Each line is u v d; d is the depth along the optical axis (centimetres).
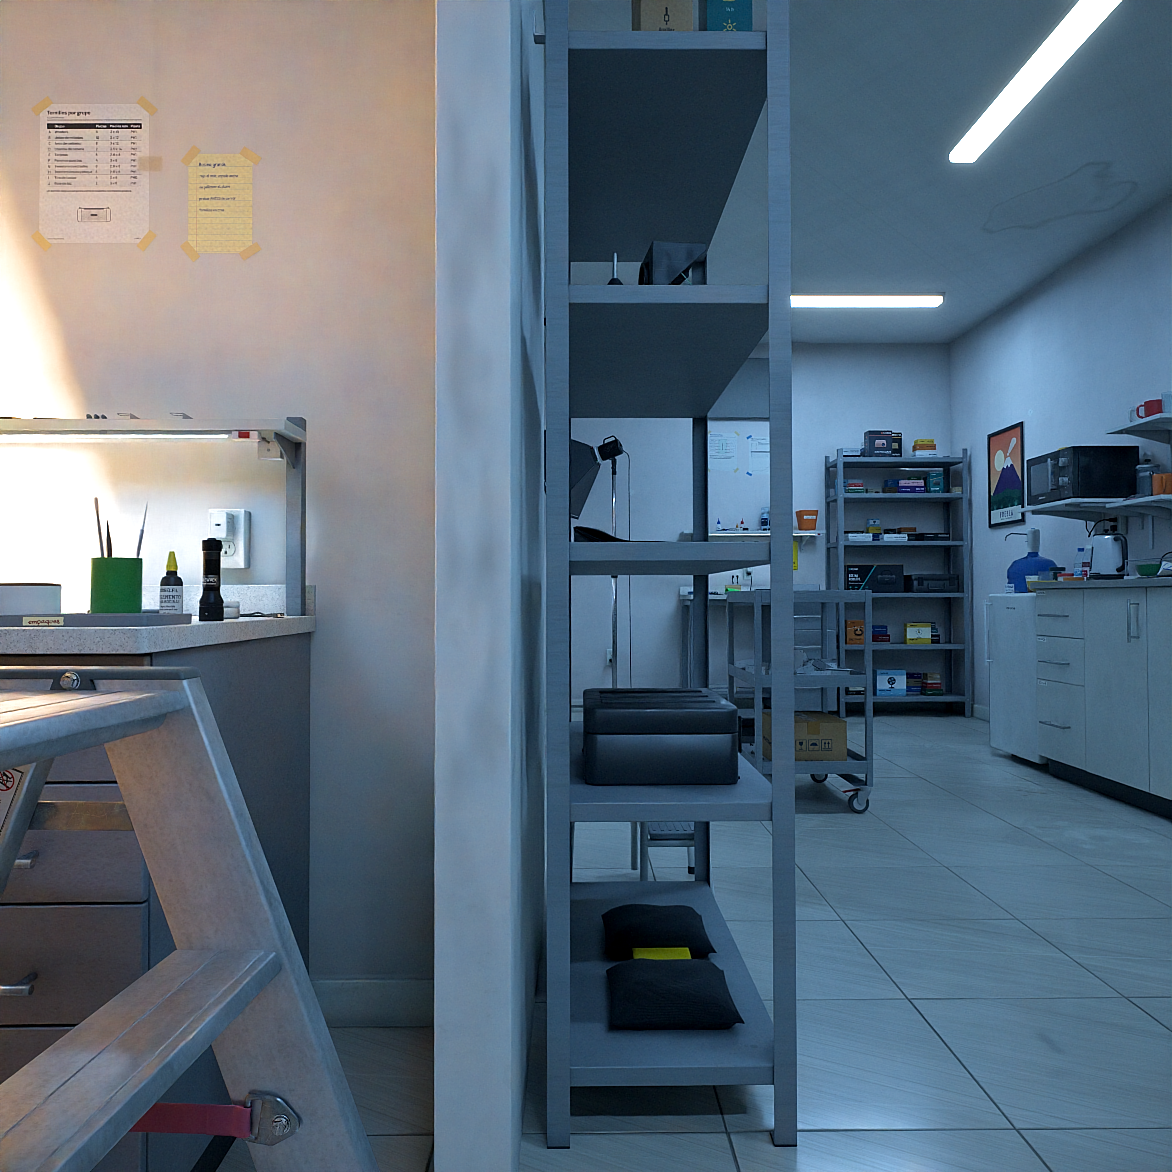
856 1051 164.2
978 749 488.2
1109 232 459.1
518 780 132.2
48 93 178.2
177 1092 115.4
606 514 653.6
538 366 209.8
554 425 137.8
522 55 146.4
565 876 136.3
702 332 154.0
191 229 177.9
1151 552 428.9
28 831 106.7
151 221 177.9
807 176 397.2
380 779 176.0
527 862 156.8
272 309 177.8
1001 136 363.0
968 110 343.5
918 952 209.9
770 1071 136.4
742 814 137.2
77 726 63.0
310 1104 76.5
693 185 186.0
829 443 656.6
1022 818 336.2
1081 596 383.2
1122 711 354.4
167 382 177.2
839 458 619.2
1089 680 377.1
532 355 179.5
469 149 118.4
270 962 75.3
